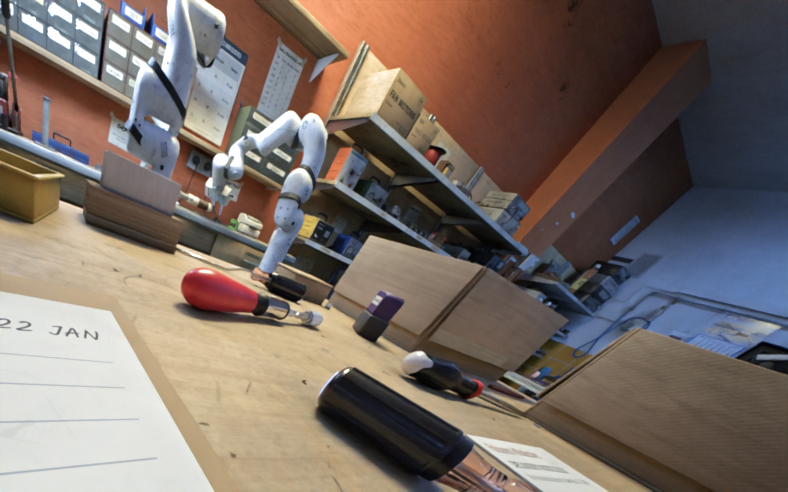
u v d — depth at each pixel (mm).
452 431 138
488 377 644
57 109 1486
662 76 2146
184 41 785
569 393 386
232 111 1690
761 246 2934
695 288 3223
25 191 273
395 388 286
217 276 239
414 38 1712
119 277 250
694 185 3249
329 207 2194
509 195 2297
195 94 1594
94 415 96
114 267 270
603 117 2370
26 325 125
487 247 2681
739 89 2206
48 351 115
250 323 285
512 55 1915
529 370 4292
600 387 366
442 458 136
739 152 2671
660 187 3127
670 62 2121
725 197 3105
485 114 2110
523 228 2741
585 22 1912
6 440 76
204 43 834
